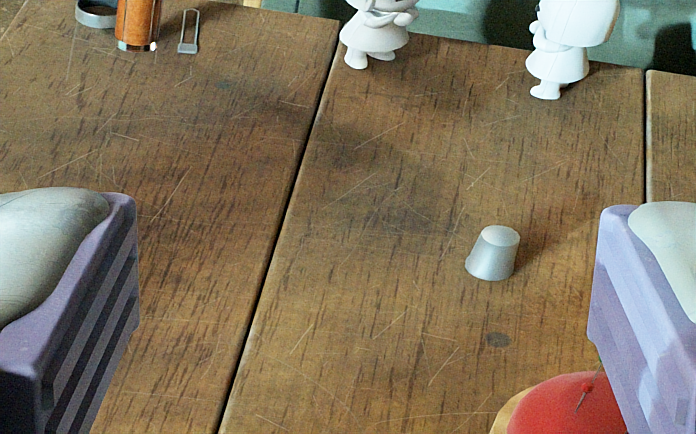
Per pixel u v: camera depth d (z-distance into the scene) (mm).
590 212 675
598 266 136
